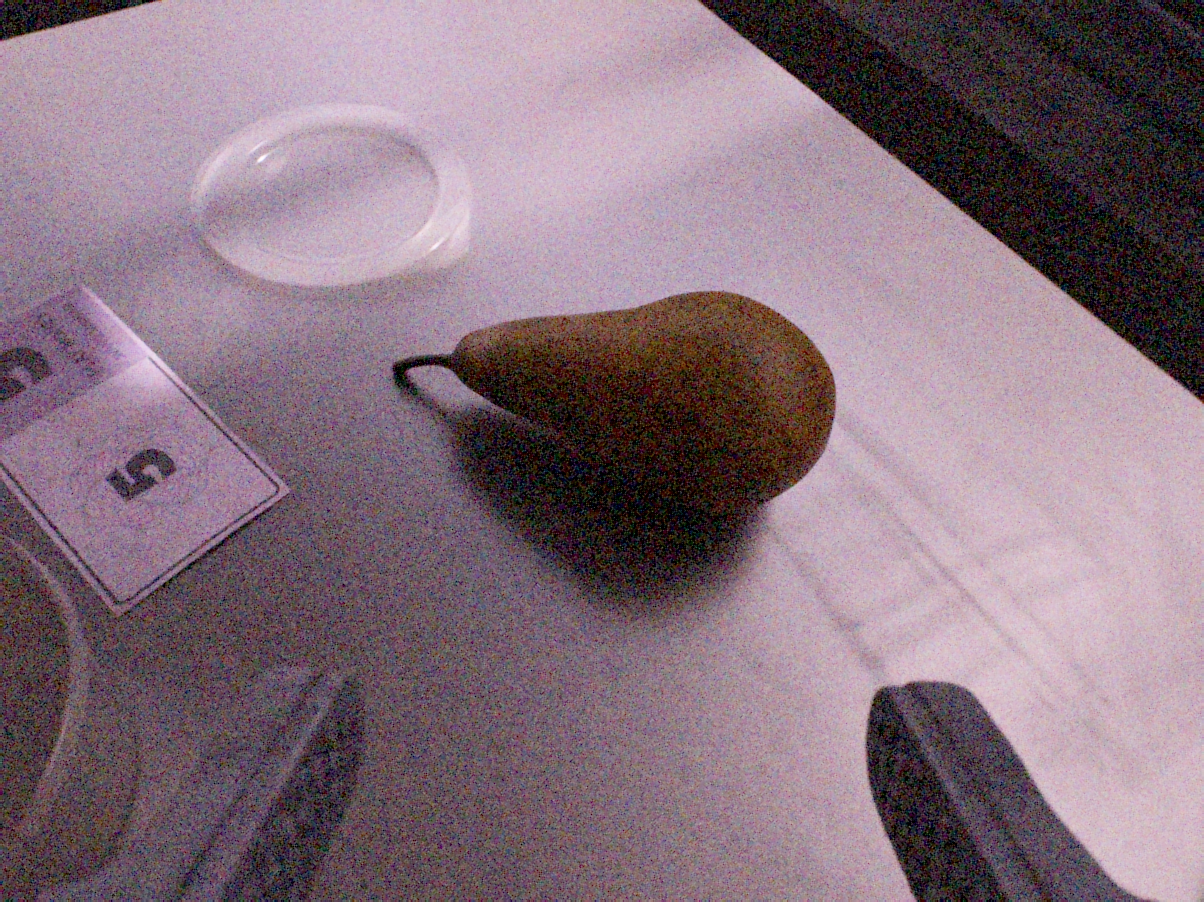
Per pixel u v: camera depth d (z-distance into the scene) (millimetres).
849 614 282
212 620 263
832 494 308
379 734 249
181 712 247
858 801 250
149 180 364
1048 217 1717
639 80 434
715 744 255
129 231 347
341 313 334
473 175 384
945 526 304
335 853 231
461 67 427
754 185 397
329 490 291
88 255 338
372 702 253
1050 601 292
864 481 312
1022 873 70
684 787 248
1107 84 2001
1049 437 331
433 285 346
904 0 2128
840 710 264
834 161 412
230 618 263
